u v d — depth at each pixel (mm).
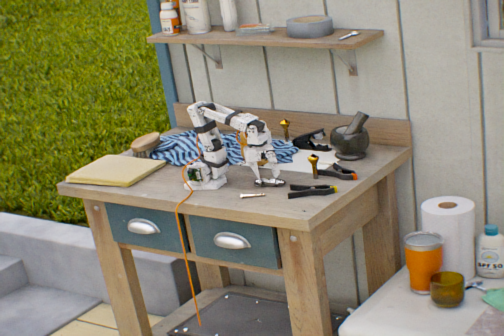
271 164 2337
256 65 2732
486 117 2433
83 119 4786
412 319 2194
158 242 2505
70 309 3333
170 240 2477
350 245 2874
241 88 2800
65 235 3412
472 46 2368
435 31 2390
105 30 6880
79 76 5667
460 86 2429
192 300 3054
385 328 2172
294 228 2191
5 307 3393
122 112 4853
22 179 4016
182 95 2931
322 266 2318
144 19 7174
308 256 2278
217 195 2359
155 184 2478
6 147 4473
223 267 3061
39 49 6656
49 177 3975
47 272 3487
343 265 2926
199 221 2388
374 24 2471
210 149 2373
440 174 2589
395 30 2448
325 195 2287
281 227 2210
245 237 2333
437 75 2448
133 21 7284
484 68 2369
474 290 2294
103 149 4306
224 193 2367
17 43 6973
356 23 2497
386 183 2551
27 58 6389
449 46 2390
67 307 3350
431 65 2443
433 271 2265
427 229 2308
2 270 3459
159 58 2885
